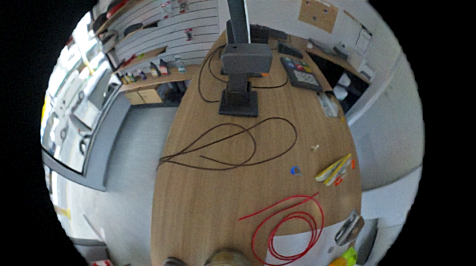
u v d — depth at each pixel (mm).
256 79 405
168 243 178
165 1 466
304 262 142
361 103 894
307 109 343
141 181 1086
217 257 134
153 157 1225
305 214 208
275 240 186
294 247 171
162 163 262
